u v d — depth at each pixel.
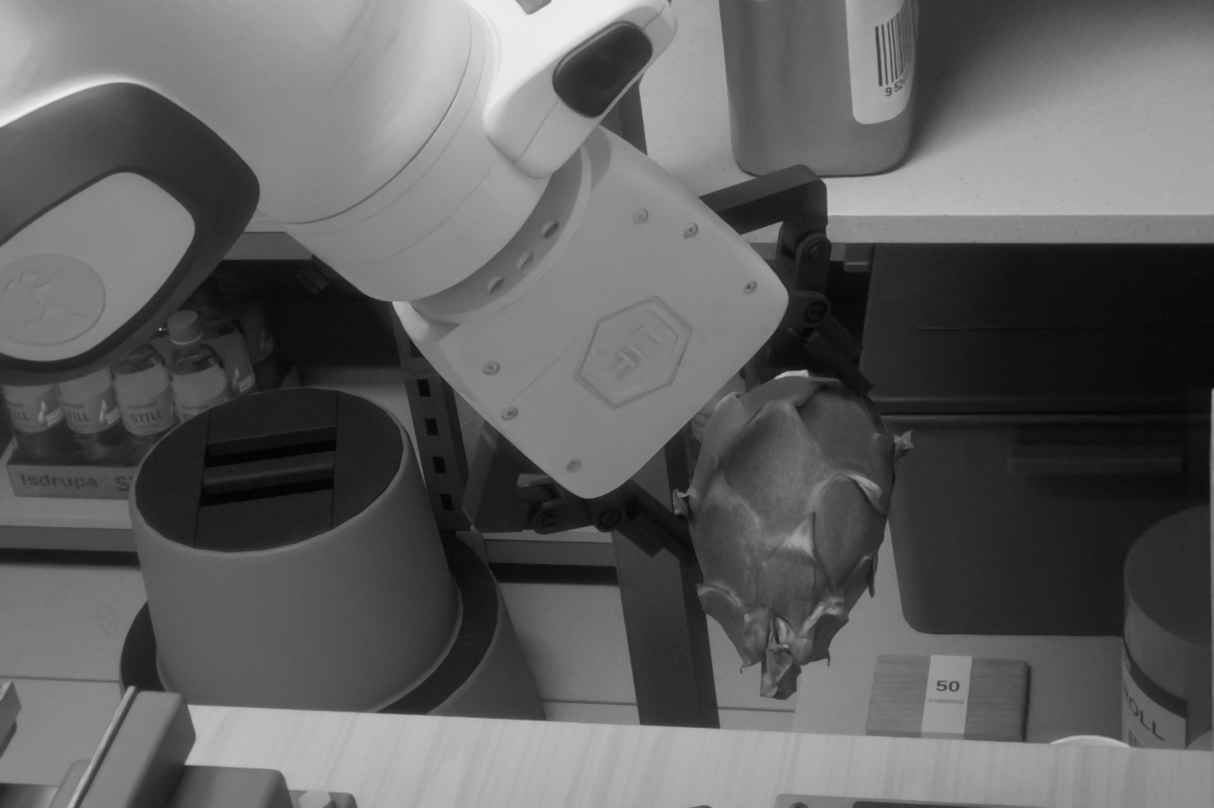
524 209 0.716
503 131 0.701
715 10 1.262
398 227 0.701
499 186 0.708
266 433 2.286
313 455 2.248
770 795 1.110
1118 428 1.642
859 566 0.828
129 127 0.643
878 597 1.833
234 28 0.642
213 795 1.077
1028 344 1.681
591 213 0.749
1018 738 1.681
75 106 0.641
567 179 0.747
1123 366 1.646
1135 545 1.552
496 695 2.313
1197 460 1.650
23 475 2.733
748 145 1.104
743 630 0.824
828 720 1.729
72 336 0.676
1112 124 1.117
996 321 1.704
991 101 1.148
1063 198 1.068
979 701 1.713
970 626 1.778
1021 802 1.088
